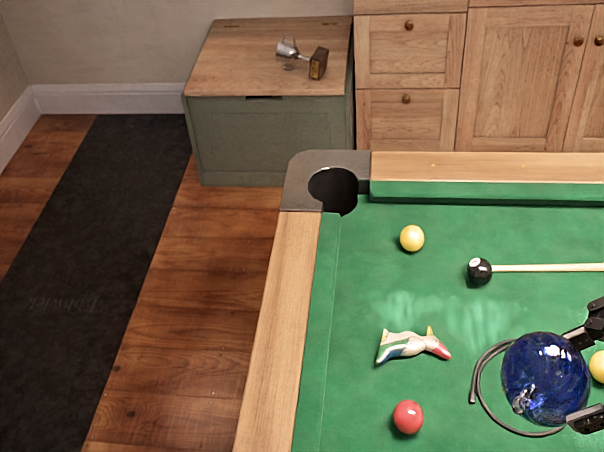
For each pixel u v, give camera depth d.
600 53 2.275
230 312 2.256
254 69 2.507
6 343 2.248
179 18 2.874
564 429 0.993
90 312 2.313
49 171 2.949
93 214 2.697
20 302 2.381
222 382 2.055
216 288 2.343
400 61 2.409
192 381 2.069
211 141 2.606
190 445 1.910
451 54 2.354
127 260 2.483
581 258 1.233
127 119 3.188
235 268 2.405
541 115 2.476
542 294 1.181
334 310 1.200
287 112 2.469
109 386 2.086
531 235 1.287
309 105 2.435
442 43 2.340
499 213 1.340
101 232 2.612
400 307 1.191
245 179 2.707
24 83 3.183
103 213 2.696
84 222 2.666
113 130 3.130
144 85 3.121
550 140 2.534
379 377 1.089
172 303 2.312
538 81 2.386
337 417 1.044
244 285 2.340
